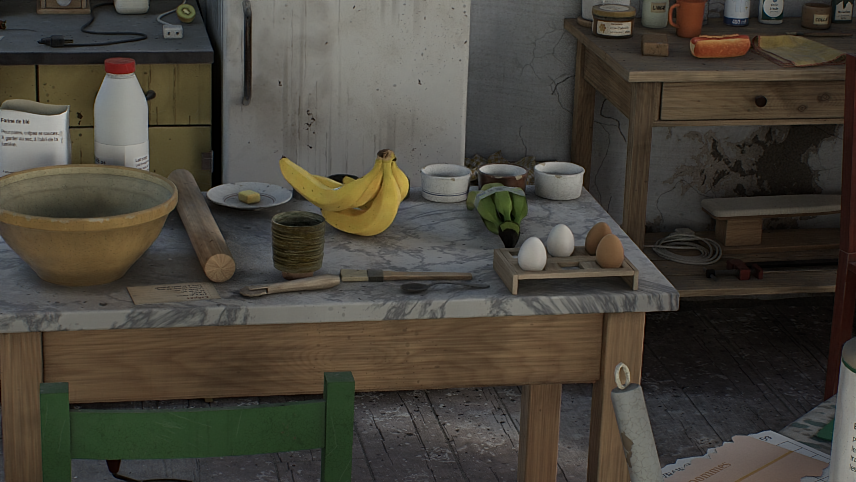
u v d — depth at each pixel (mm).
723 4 5005
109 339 2795
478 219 3190
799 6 5045
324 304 2780
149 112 4244
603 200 5114
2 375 2762
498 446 4324
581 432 4412
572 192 3308
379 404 4527
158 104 4242
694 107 4455
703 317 5172
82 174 2967
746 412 4556
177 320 2746
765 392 4678
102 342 2794
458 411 4506
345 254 2995
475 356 2908
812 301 5303
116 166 2963
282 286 2810
